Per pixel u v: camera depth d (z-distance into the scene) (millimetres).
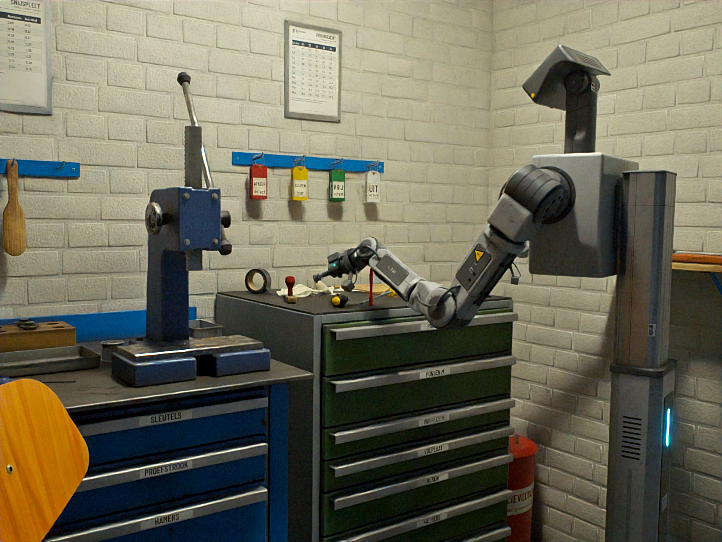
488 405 2084
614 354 1620
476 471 2117
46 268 1955
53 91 1934
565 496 2657
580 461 2591
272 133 2327
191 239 1559
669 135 2268
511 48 2792
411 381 1944
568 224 1553
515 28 2772
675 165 2255
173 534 1507
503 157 2842
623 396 1570
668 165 2274
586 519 2579
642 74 2337
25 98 1890
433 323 1637
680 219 2248
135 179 2080
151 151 2100
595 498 2545
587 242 1532
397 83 2608
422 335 1955
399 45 2602
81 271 2010
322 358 1789
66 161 1965
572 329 2604
